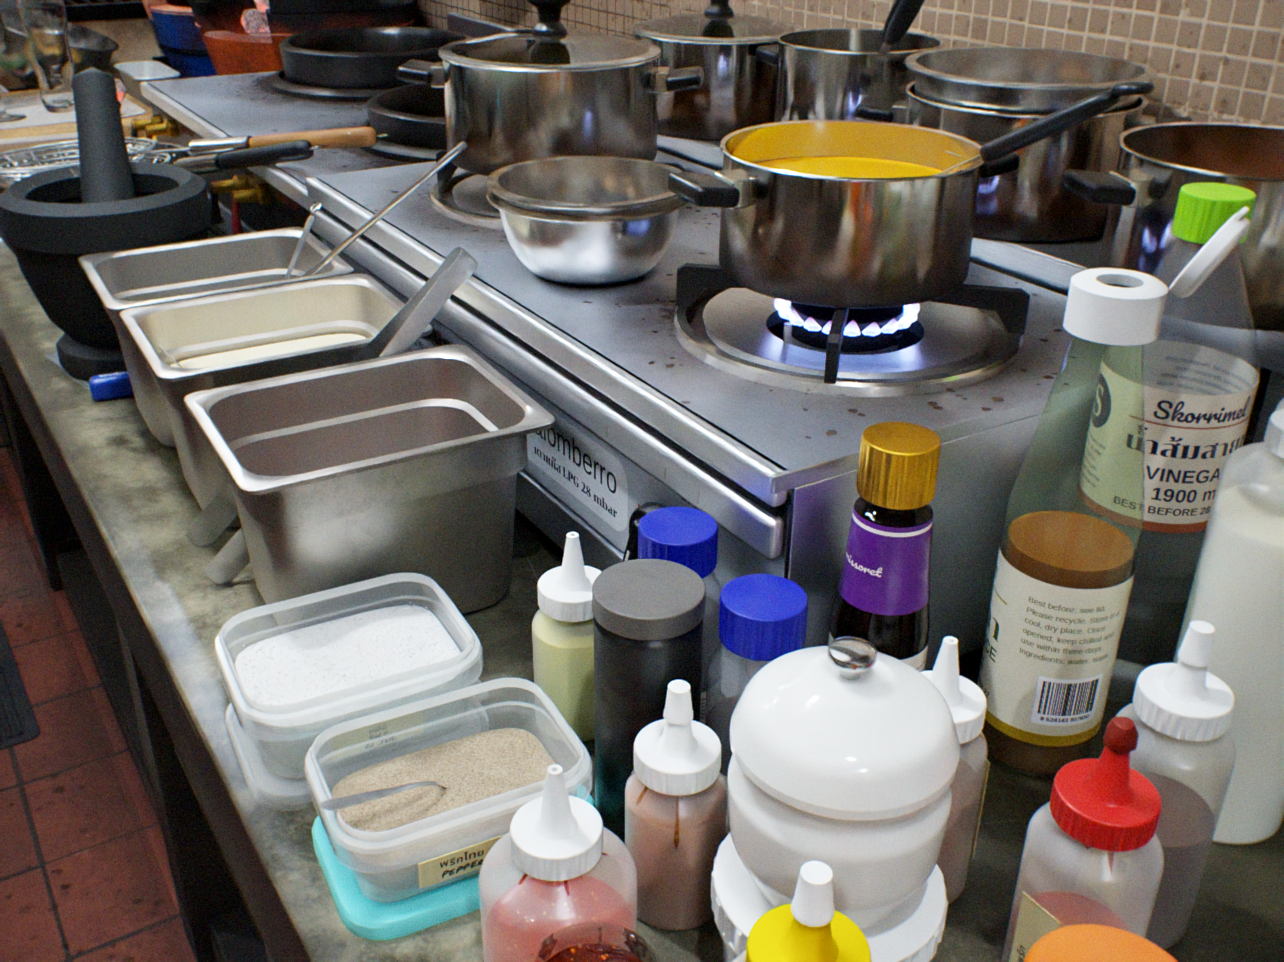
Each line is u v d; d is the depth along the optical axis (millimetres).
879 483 689
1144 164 867
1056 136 996
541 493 1013
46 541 2378
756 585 686
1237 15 1027
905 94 1202
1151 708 620
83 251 1243
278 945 747
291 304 1158
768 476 717
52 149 1751
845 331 884
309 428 976
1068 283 1000
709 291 982
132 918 1701
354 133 1480
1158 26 1089
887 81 1190
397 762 744
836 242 821
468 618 954
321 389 973
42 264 1262
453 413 1018
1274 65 1011
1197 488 781
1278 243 827
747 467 733
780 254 842
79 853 1808
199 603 970
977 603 869
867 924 578
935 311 953
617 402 850
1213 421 760
